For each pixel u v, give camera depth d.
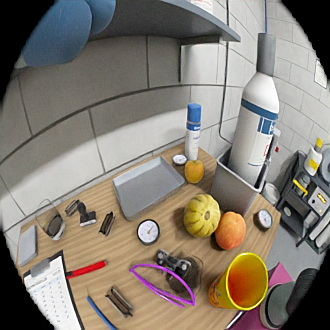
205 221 0.259
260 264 0.132
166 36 0.342
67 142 0.310
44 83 0.188
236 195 0.288
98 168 0.424
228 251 0.263
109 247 0.275
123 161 0.484
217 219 0.267
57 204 0.347
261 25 0.654
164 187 0.428
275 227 0.278
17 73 0.096
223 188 0.319
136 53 0.331
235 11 0.435
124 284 0.213
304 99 0.680
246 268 0.160
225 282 0.126
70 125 0.298
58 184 0.330
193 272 0.237
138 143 0.495
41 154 0.253
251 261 0.149
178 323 0.154
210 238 0.296
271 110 0.178
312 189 0.638
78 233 0.287
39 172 0.263
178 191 0.419
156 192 0.413
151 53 0.359
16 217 0.204
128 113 0.415
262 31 0.706
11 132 0.146
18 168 0.193
